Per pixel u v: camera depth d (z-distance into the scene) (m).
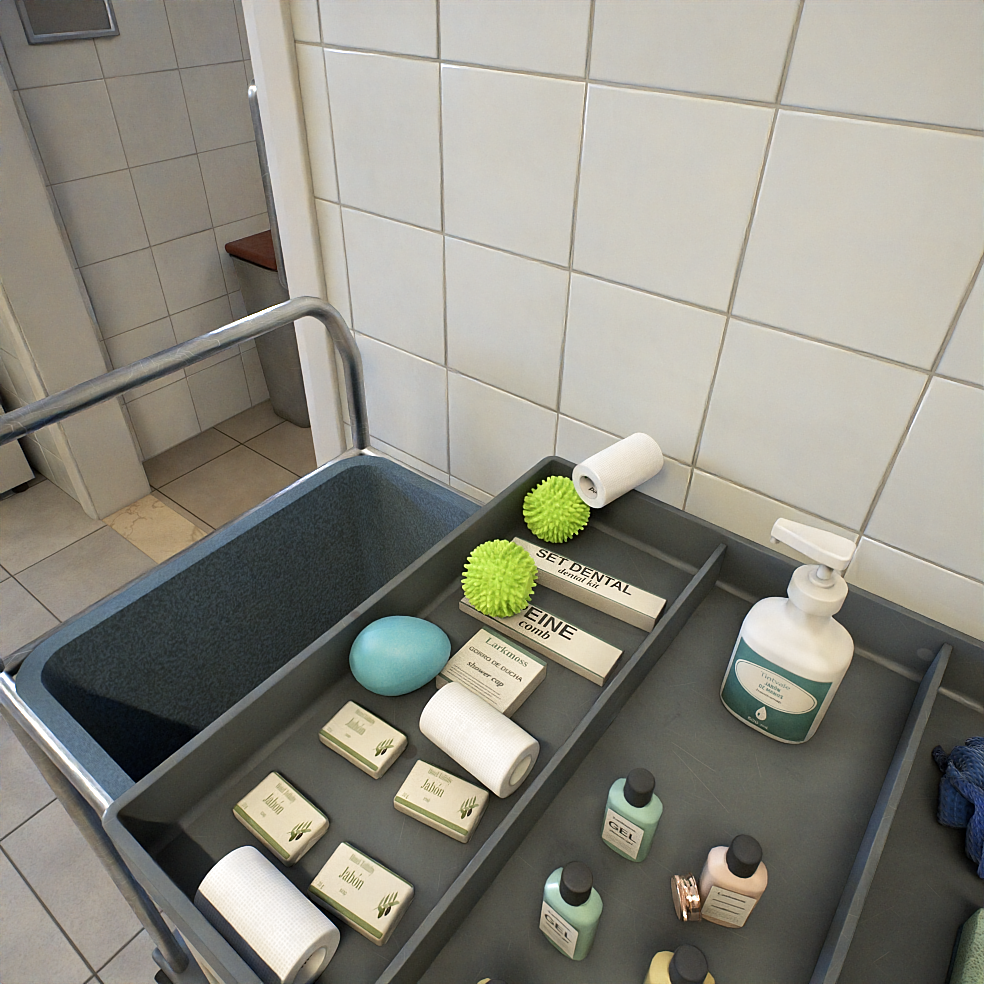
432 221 0.734
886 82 0.449
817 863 0.462
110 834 0.417
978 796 0.446
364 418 0.862
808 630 0.480
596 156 0.591
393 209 0.760
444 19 0.617
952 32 0.419
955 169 0.449
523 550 0.607
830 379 0.560
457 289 0.758
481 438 0.848
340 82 0.721
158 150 1.898
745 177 0.528
